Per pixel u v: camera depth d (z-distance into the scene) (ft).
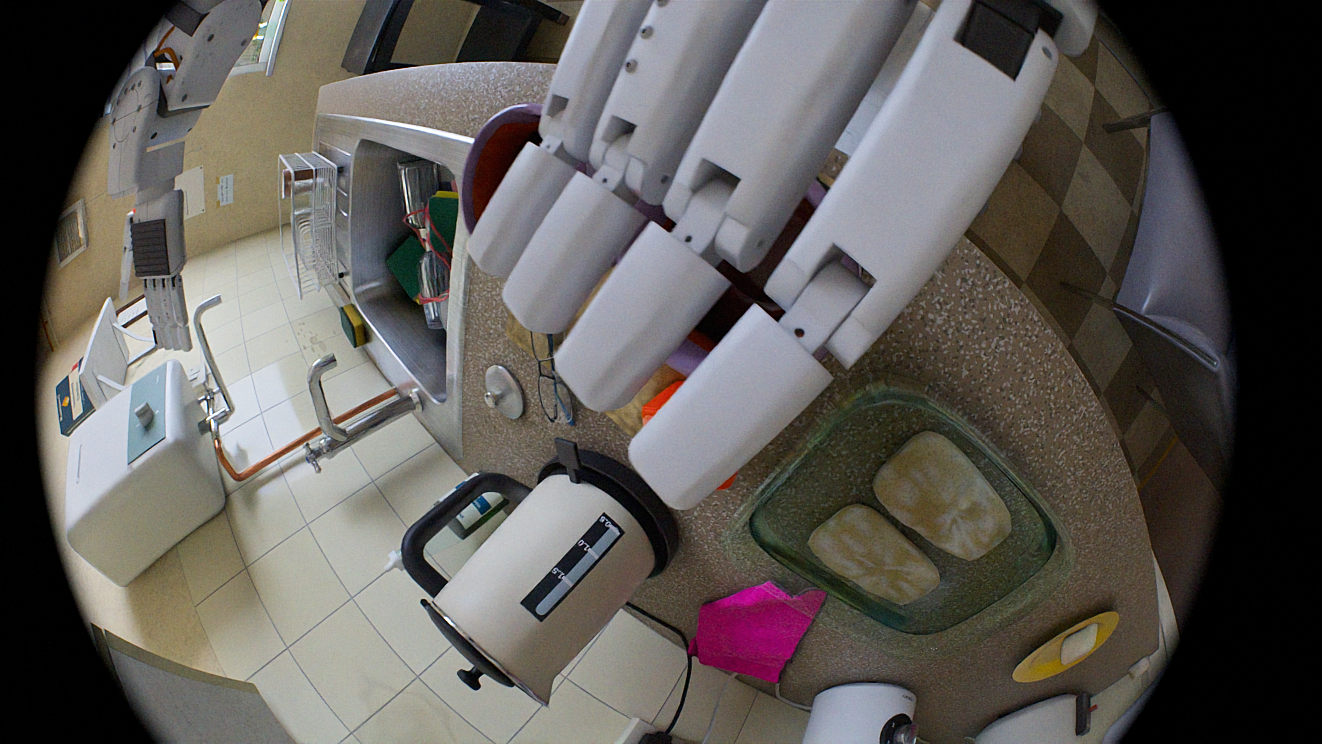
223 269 1.931
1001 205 1.708
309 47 1.491
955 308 0.469
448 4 2.533
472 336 1.261
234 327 1.645
